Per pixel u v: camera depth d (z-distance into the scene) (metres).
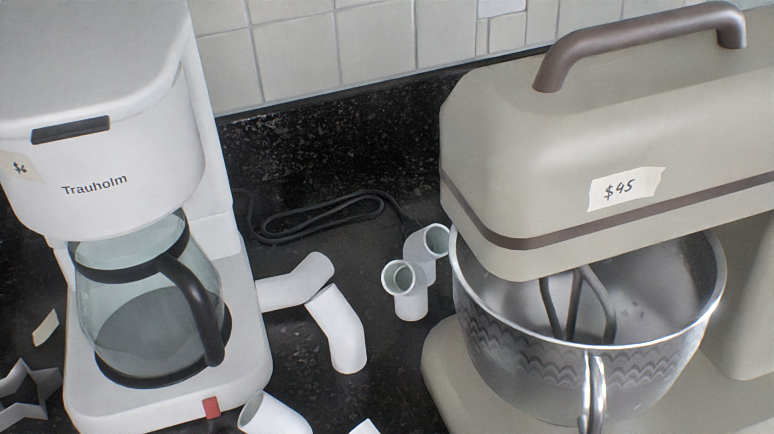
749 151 0.471
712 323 0.656
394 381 0.710
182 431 0.679
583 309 0.683
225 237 0.788
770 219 0.558
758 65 0.466
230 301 0.751
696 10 0.460
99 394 0.667
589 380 0.508
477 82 0.474
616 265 0.667
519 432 0.617
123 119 0.505
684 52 0.485
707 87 0.451
